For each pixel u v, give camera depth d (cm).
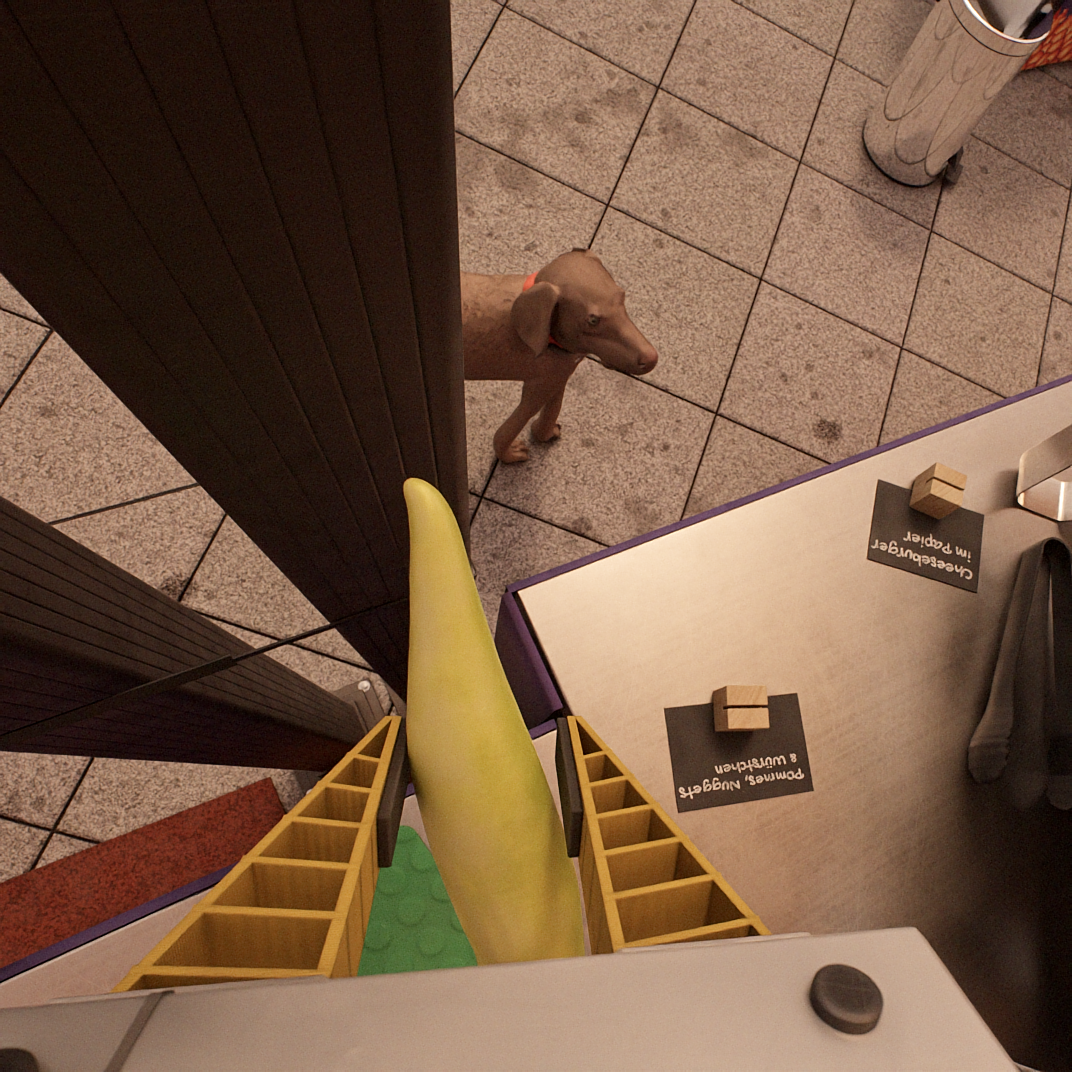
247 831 116.3
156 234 13.2
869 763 53.0
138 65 10.6
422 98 13.0
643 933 10.0
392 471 26.2
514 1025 5.4
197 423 18.8
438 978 5.7
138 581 44.9
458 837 12.3
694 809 48.6
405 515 30.6
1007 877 54.1
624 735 48.5
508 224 154.1
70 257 12.9
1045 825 56.0
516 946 13.5
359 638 46.2
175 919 39.4
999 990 51.9
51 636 31.2
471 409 142.8
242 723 58.6
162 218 13.0
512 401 145.6
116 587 40.9
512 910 13.0
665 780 48.6
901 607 56.7
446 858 12.7
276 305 16.1
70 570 35.9
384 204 14.8
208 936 8.6
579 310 95.0
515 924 13.2
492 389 144.9
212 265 14.4
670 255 163.9
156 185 12.3
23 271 12.8
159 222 13.0
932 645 56.7
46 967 37.4
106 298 14.0
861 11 198.8
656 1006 5.7
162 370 16.5
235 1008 5.2
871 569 56.7
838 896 50.1
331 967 8.0
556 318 98.7
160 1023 5.0
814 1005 5.9
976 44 154.0
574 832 11.8
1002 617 59.2
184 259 14.0
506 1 167.6
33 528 34.0
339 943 8.3
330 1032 5.1
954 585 58.4
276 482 23.4
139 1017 5.1
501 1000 5.6
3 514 31.7
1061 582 60.1
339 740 94.4
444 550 11.4
